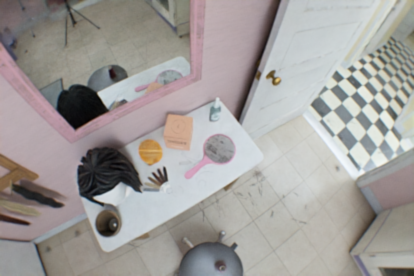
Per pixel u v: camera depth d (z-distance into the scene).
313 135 1.907
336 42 1.021
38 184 0.801
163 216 0.832
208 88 1.015
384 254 0.926
